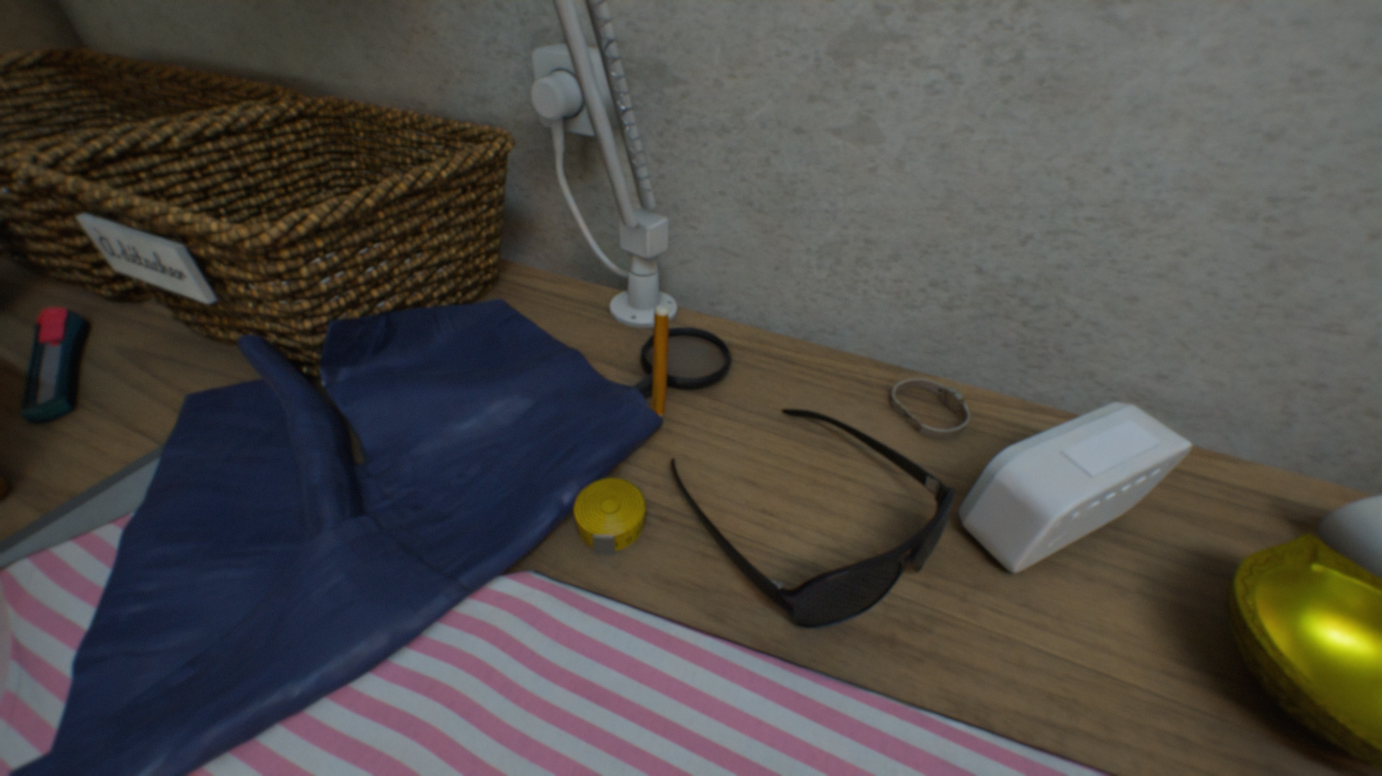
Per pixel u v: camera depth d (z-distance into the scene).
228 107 0.488
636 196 0.544
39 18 0.696
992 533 0.315
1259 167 0.351
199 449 0.354
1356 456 0.429
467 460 0.365
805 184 0.471
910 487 0.372
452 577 0.278
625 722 0.242
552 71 0.458
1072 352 0.468
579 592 0.292
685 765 0.231
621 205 0.437
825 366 0.476
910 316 0.506
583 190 0.564
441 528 0.316
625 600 0.296
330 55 0.588
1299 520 0.369
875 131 0.425
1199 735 0.260
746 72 0.436
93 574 0.281
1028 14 0.350
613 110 0.487
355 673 0.241
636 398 0.406
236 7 0.599
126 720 0.225
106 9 0.682
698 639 0.276
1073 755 0.250
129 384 0.406
